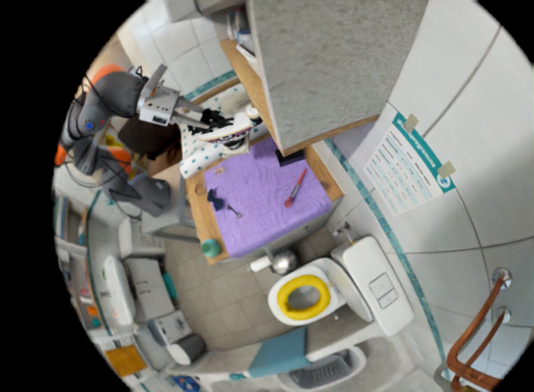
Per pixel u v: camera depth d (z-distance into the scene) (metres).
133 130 0.745
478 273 0.155
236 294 1.268
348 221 0.739
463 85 0.087
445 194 0.196
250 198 0.597
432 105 0.145
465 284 0.189
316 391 0.722
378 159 0.324
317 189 0.612
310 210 0.585
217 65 0.566
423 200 0.250
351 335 0.710
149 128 0.919
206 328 1.119
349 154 0.433
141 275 0.815
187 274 1.285
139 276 0.783
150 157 1.253
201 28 0.299
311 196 0.603
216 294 1.252
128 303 0.451
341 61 0.116
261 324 1.191
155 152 1.359
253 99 0.248
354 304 0.644
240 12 0.232
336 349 0.680
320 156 0.652
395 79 0.166
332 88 0.149
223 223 0.567
